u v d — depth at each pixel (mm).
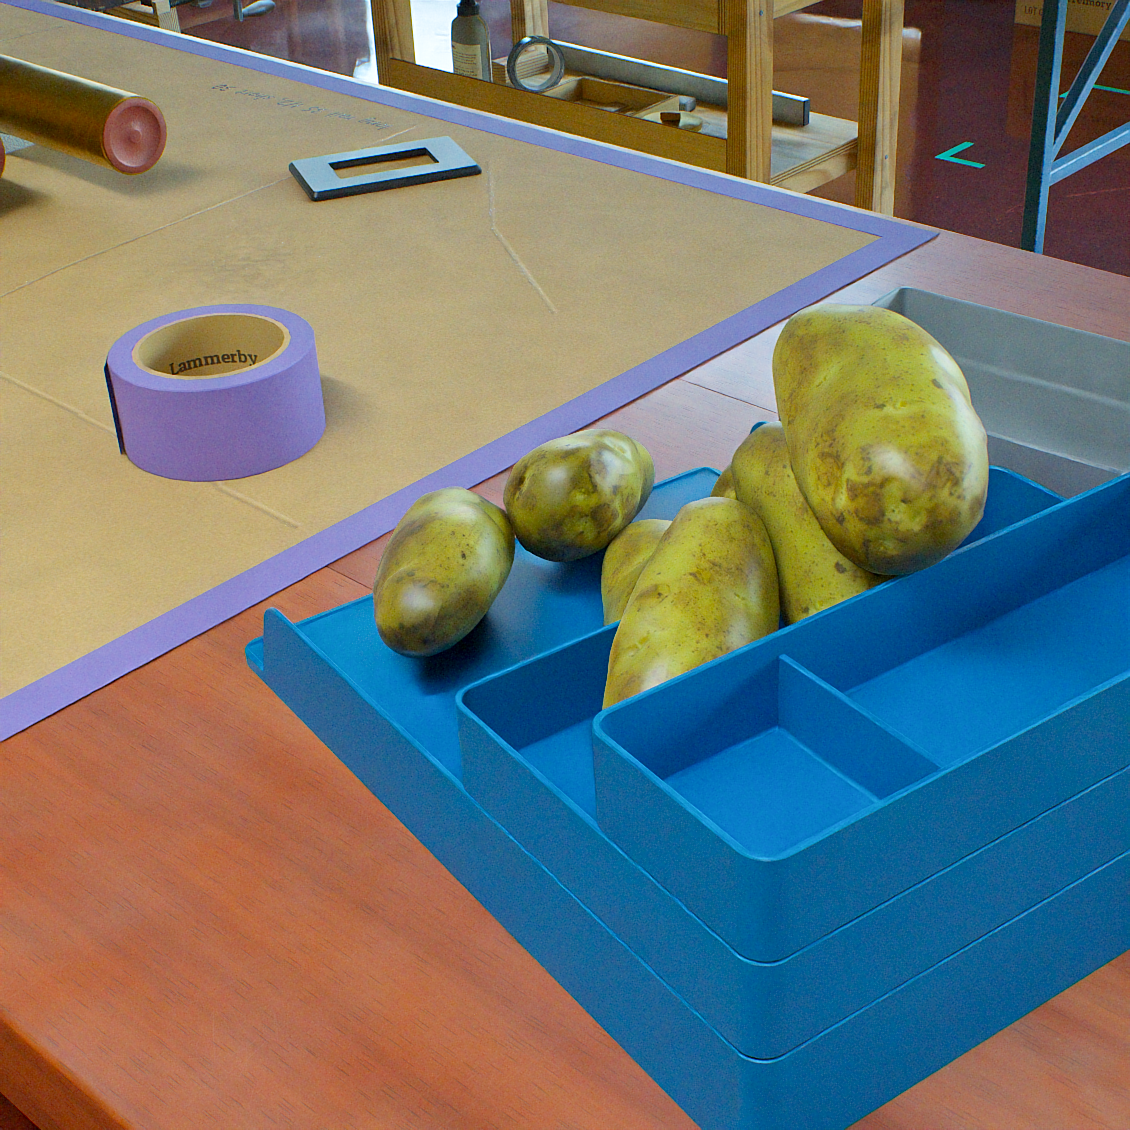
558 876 536
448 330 986
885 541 527
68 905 605
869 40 2909
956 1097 519
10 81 1209
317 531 808
